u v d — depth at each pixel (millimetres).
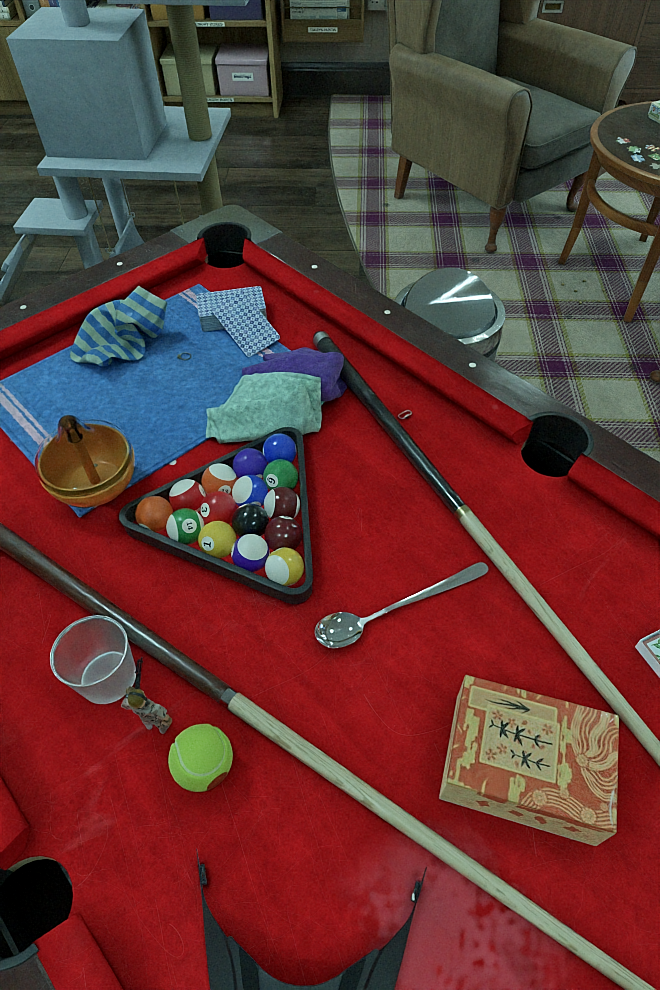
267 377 1026
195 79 1937
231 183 3088
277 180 3102
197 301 1189
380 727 747
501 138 2314
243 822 686
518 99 2198
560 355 2291
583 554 889
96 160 1993
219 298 1194
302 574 851
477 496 952
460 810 692
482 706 695
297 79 3653
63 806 698
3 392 1092
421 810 692
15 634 823
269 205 2959
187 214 2916
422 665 792
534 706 695
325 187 3056
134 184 3090
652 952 614
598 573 870
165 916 635
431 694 770
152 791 706
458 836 676
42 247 2760
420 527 919
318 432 1035
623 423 2084
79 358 1133
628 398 2155
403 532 914
